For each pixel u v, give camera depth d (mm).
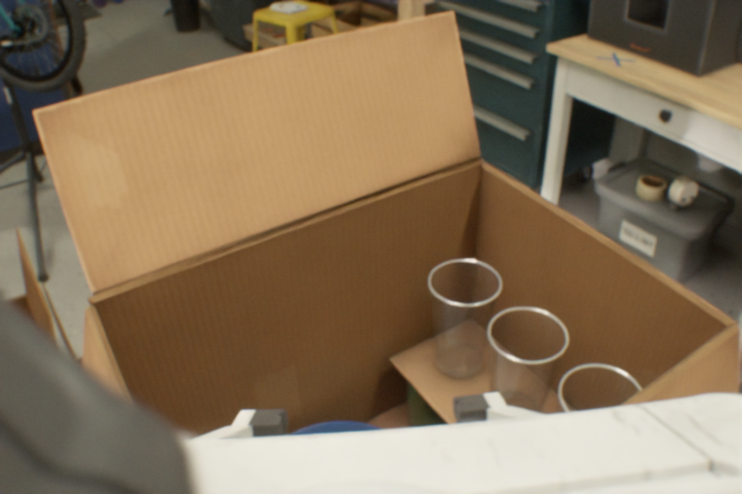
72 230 485
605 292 570
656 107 1694
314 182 580
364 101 591
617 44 1882
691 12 1625
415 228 664
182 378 593
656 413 141
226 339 599
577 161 2503
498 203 669
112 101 484
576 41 1941
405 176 625
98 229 495
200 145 524
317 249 606
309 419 724
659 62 1777
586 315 603
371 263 654
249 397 654
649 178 2095
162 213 518
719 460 113
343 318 671
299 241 589
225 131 533
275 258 584
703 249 2074
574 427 139
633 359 563
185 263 538
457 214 688
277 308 615
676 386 413
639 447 125
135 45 4619
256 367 638
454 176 657
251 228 558
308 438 148
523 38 2185
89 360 495
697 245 1999
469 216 700
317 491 92
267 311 610
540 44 2128
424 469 126
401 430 149
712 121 1556
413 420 740
